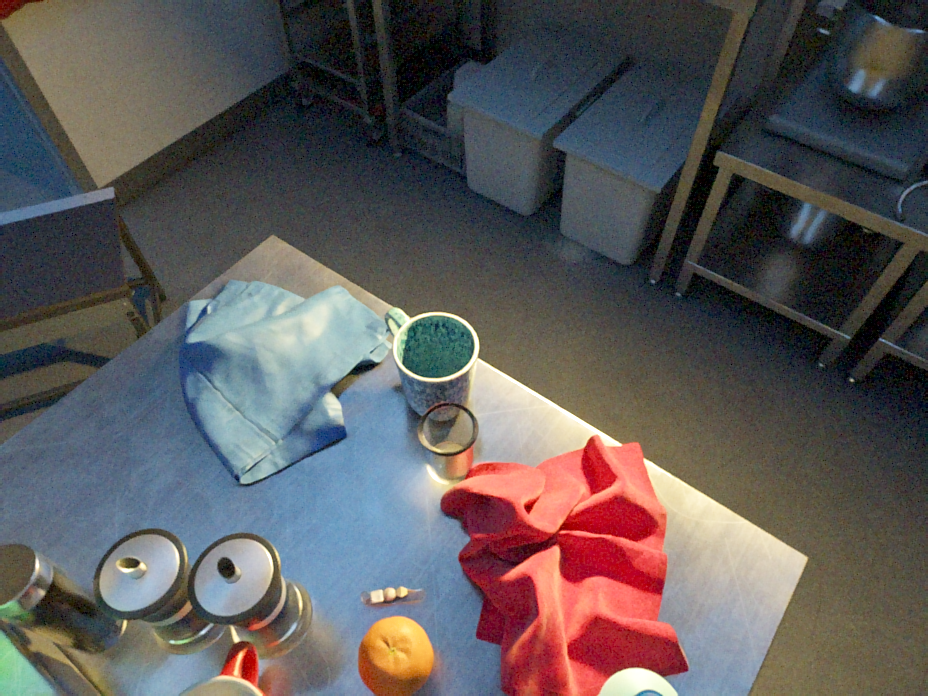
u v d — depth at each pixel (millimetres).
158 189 2302
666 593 623
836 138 1518
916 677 1395
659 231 2168
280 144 2449
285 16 2275
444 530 659
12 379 1837
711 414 1771
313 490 684
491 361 1873
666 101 1985
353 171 2358
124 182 2215
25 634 536
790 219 1803
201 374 737
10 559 486
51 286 1510
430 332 715
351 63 2334
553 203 2260
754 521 1596
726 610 614
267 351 752
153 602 500
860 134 1525
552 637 570
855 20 1366
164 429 726
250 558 517
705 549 647
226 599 499
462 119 2240
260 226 2194
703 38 2067
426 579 630
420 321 697
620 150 1848
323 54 2368
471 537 616
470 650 593
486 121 2017
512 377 1841
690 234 2172
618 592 620
